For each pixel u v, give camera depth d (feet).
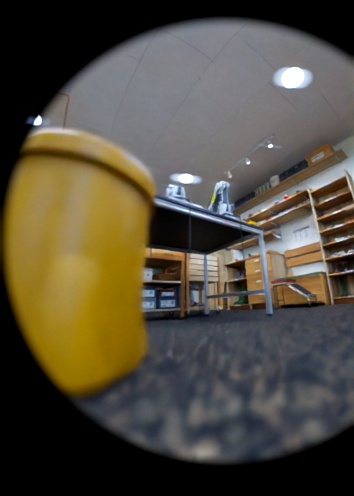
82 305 0.779
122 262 1.058
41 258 0.753
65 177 0.896
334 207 9.511
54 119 7.473
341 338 1.590
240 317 5.328
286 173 11.153
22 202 0.774
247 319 4.529
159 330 3.210
